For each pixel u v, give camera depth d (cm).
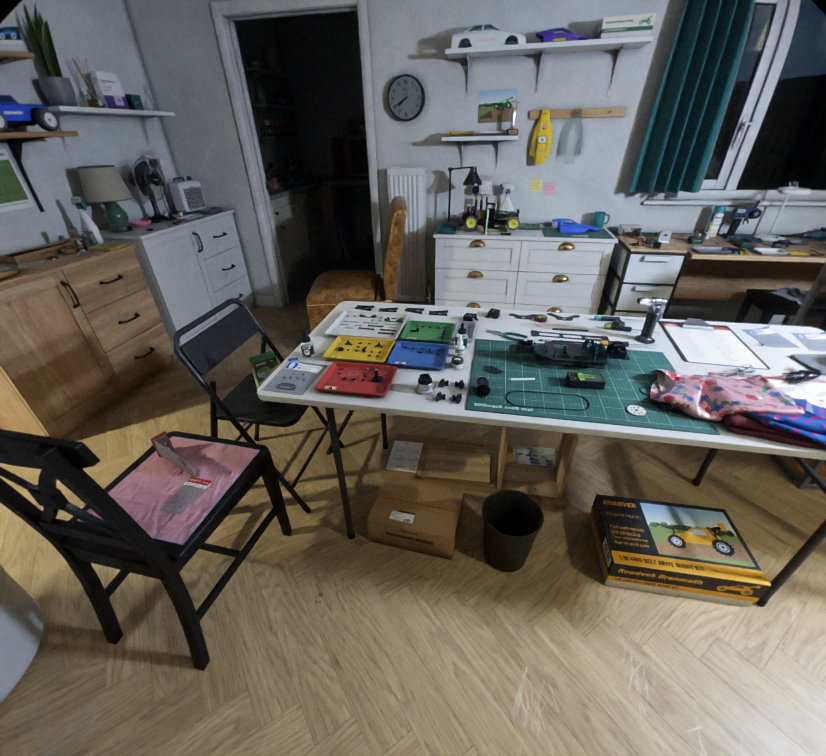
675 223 266.5
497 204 281.6
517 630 125.5
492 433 207.8
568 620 127.7
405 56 245.6
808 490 171.3
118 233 245.9
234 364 275.8
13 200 209.7
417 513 148.8
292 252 405.4
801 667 115.4
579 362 120.5
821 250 224.4
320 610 131.9
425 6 231.1
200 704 110.6
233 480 121.8
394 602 133.8
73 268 204.9
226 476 123.2
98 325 220.9
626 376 113.8
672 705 108.5
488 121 255.5
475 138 245.6
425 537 143.2
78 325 210.6
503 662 117.9
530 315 152.3
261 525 139.4
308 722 106.7
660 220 267.2
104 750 102.4
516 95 245.3
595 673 115.1
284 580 141.1
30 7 202.6
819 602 131.1
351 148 460.5
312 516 164.8
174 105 286.9
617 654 119.2
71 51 229.8
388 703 109.9
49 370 198.9
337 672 116.5
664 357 122.8
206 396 242.5
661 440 92.7
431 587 138.0
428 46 240.8
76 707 110.4
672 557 130.6
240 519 164.0
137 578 142.6
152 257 248.3
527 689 112.1
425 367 118.2
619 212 269.4
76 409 213.2
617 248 256.9
